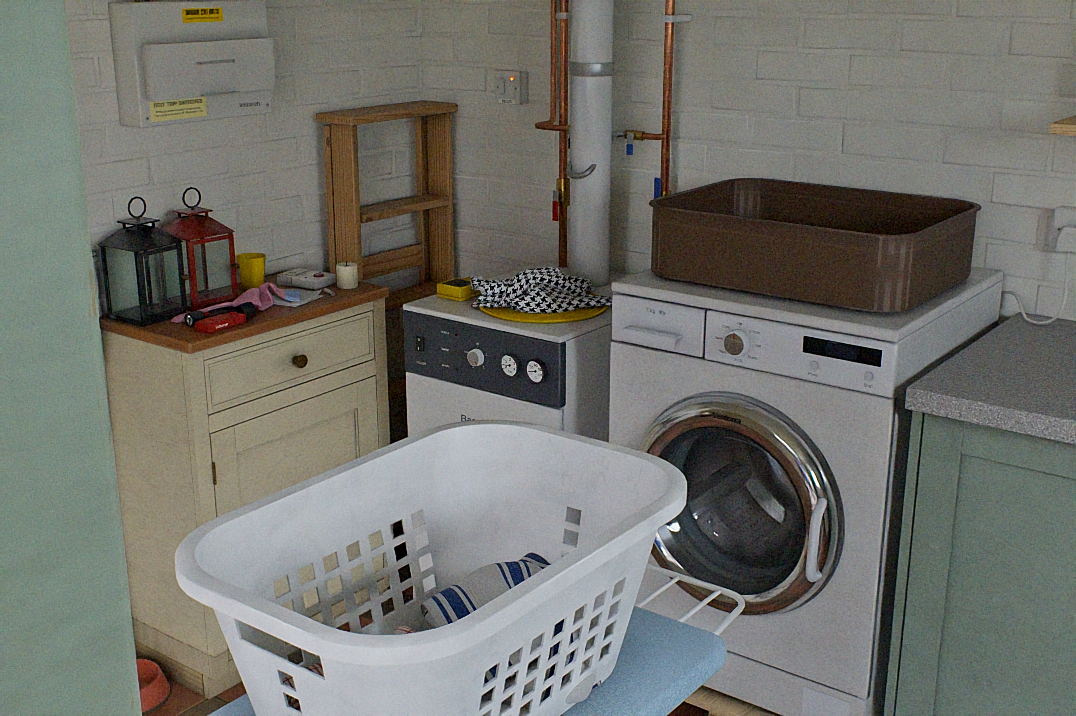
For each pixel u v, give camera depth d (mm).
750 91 2891
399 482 1403
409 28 3408
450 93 3436
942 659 2301
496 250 3470
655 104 3056
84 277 168
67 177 163
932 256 2314
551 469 1449
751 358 2359
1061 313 2588
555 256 3354
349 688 1051
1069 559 2113
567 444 1433
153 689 2837
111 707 184
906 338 2211
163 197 2872
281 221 3167
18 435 164
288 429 2879
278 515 1267
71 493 172
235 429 2751
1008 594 2194
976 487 2182
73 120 163
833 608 2386
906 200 2610
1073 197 2519
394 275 3539
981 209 2637
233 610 1072
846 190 2684
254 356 2759
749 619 2510
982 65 2566
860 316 2264
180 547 1165
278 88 3084
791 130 2855
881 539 2296
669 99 2932
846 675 2404
